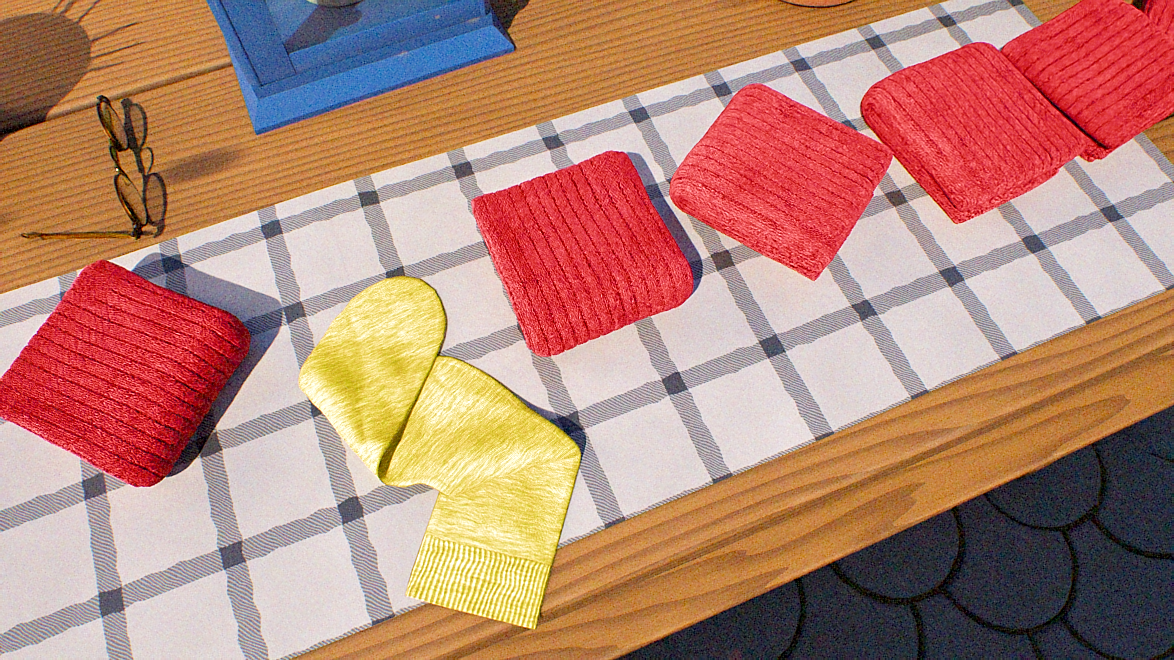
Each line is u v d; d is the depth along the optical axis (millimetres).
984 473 723
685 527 394
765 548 692
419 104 519
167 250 466
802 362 434
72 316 410
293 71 489
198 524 393
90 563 384
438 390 424
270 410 420
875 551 1131
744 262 463
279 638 369
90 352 399
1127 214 481
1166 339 443
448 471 389
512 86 526
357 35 487
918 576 1115
